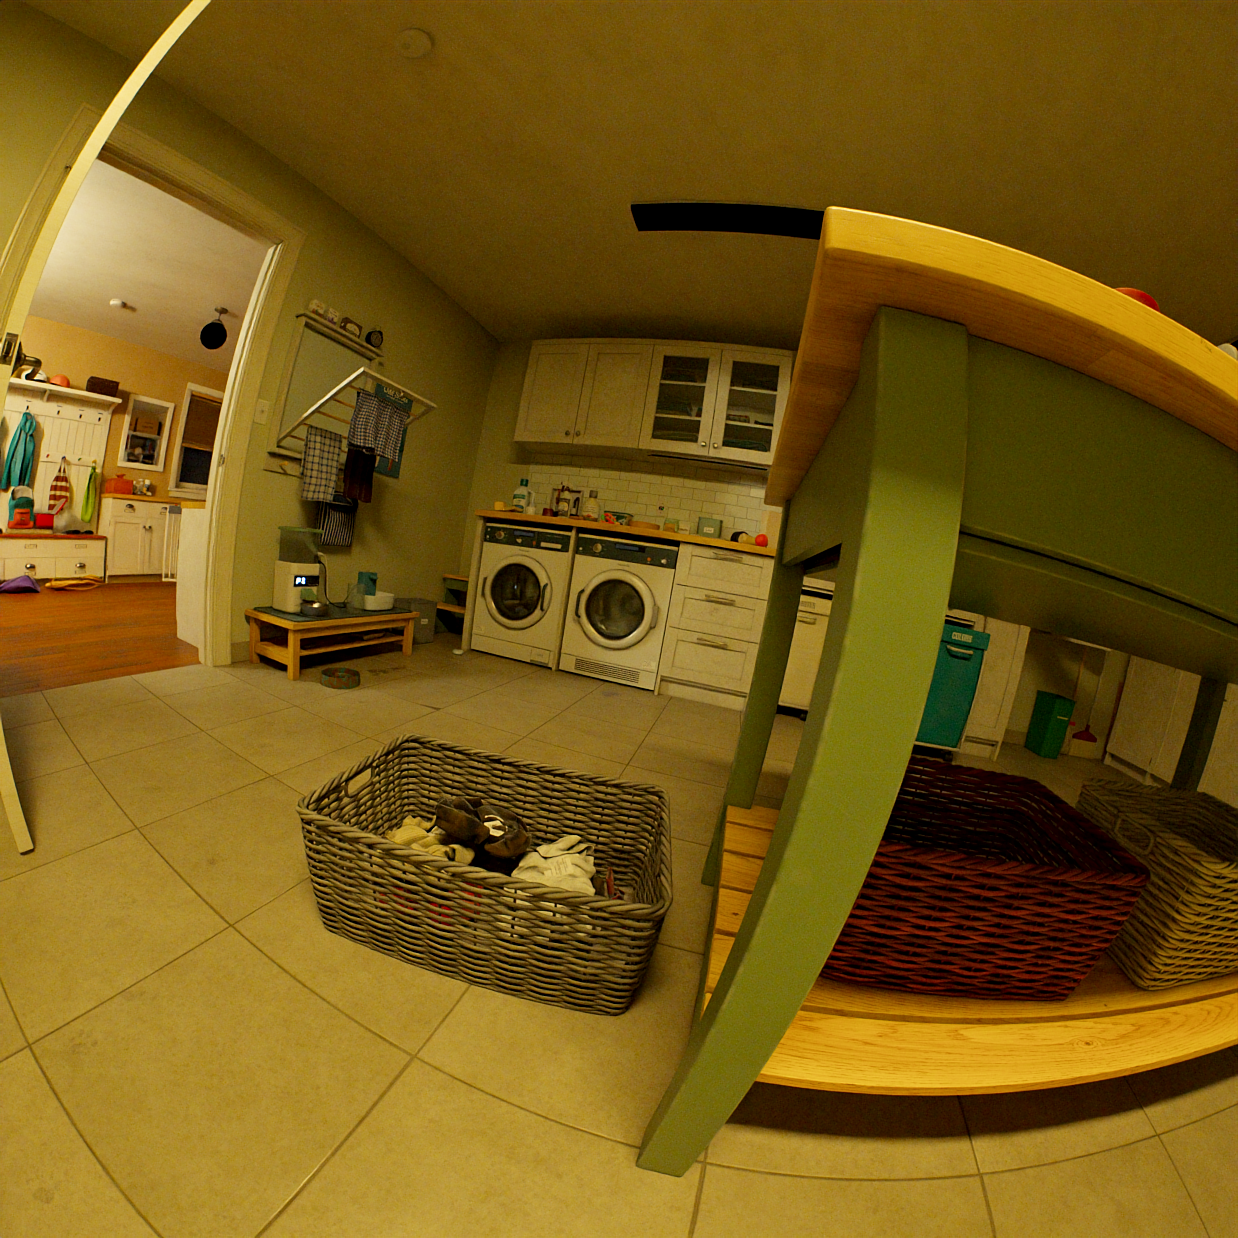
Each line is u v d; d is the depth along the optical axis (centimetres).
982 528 21.9
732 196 144.8
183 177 81.2
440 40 70.5
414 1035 47.9
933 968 44.4
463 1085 42.0
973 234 116.6
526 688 235.1
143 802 73.4
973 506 21.9
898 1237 19.4
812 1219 24.7
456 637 335.0
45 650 124.3
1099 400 17.9
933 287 17.8
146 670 143.1
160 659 159.2
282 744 122.1
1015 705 252.8
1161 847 36.0
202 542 163.1
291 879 71.2
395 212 168.4
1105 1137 19.3
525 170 142.6
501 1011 56.0
